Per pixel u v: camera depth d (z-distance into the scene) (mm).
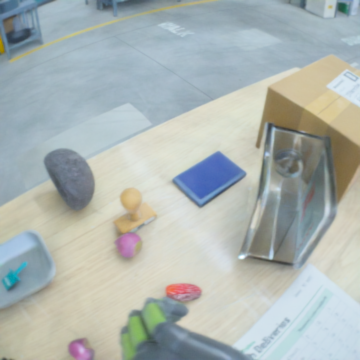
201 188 504
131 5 3882
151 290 402
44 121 2065
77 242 450
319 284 398
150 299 217
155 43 2880
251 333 357
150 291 401
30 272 408
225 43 2897
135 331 198
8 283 385
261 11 3791
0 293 378
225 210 491
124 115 2081
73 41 3037
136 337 191
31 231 425
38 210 487
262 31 3202
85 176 439
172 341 168
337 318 357
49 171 469
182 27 3190
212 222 476
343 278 401
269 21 3492
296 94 470
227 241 453
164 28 3168
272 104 496
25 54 2936
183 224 474
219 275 417
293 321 363
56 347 336
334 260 423
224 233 463
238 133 614
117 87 2326
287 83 492
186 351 162
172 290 382
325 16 3969
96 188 520
